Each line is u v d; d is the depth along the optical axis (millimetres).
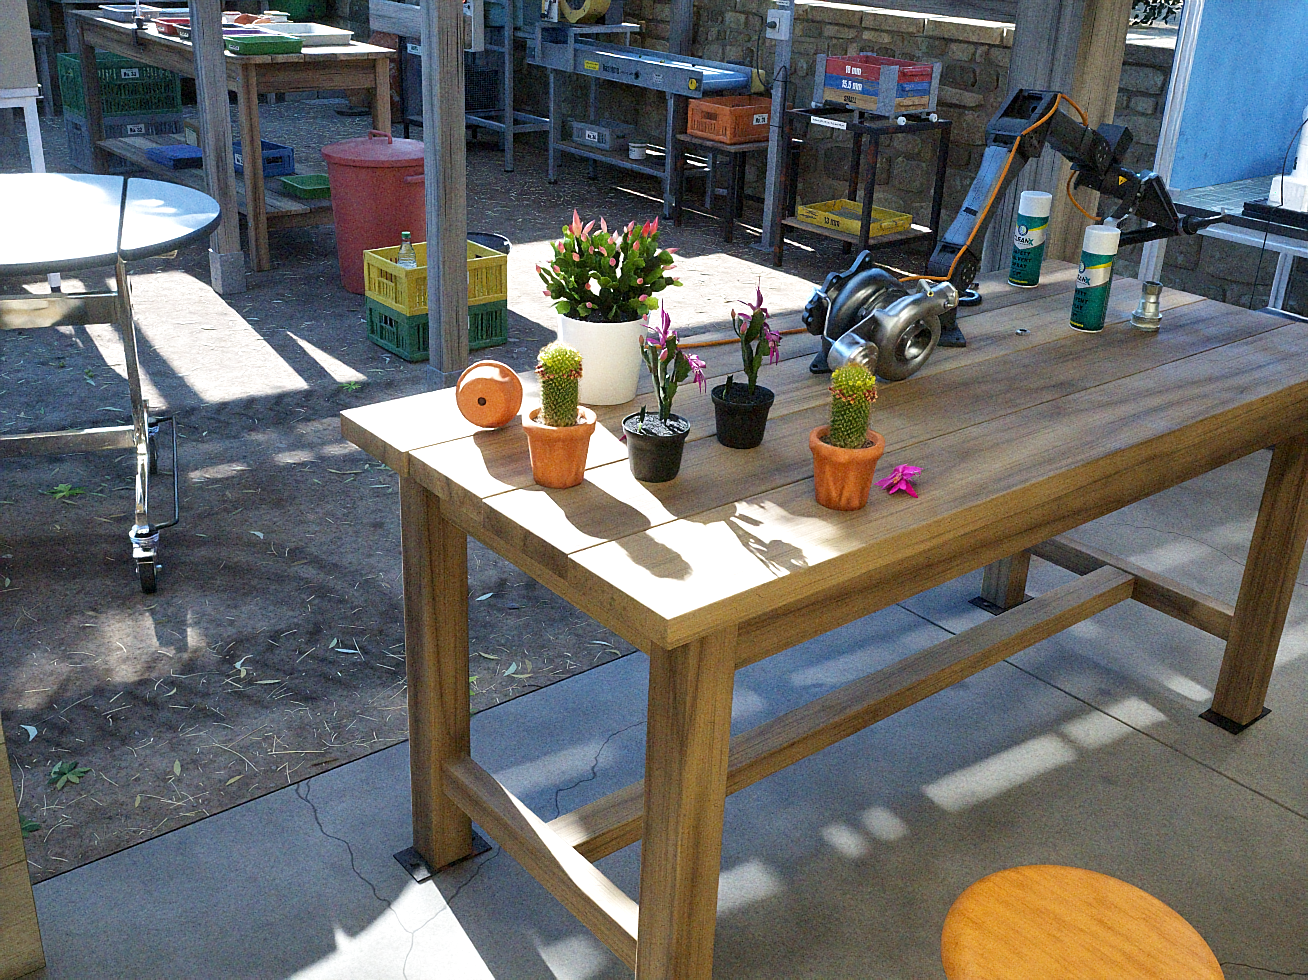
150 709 2641
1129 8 2967
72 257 2716
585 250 1954
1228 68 4169
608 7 7099
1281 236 3836
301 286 5408
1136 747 2658
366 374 4484
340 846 2288
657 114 7516
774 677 2841
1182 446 2060
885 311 2103
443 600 2051
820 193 6694
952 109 5965
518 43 8372
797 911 2187
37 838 2277
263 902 2155
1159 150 4056
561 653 2898
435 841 2212
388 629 2959
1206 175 4301
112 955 2037
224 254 5196
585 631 2988
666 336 1738
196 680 2742
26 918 1962
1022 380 2209
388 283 4574
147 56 6011
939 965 2089
